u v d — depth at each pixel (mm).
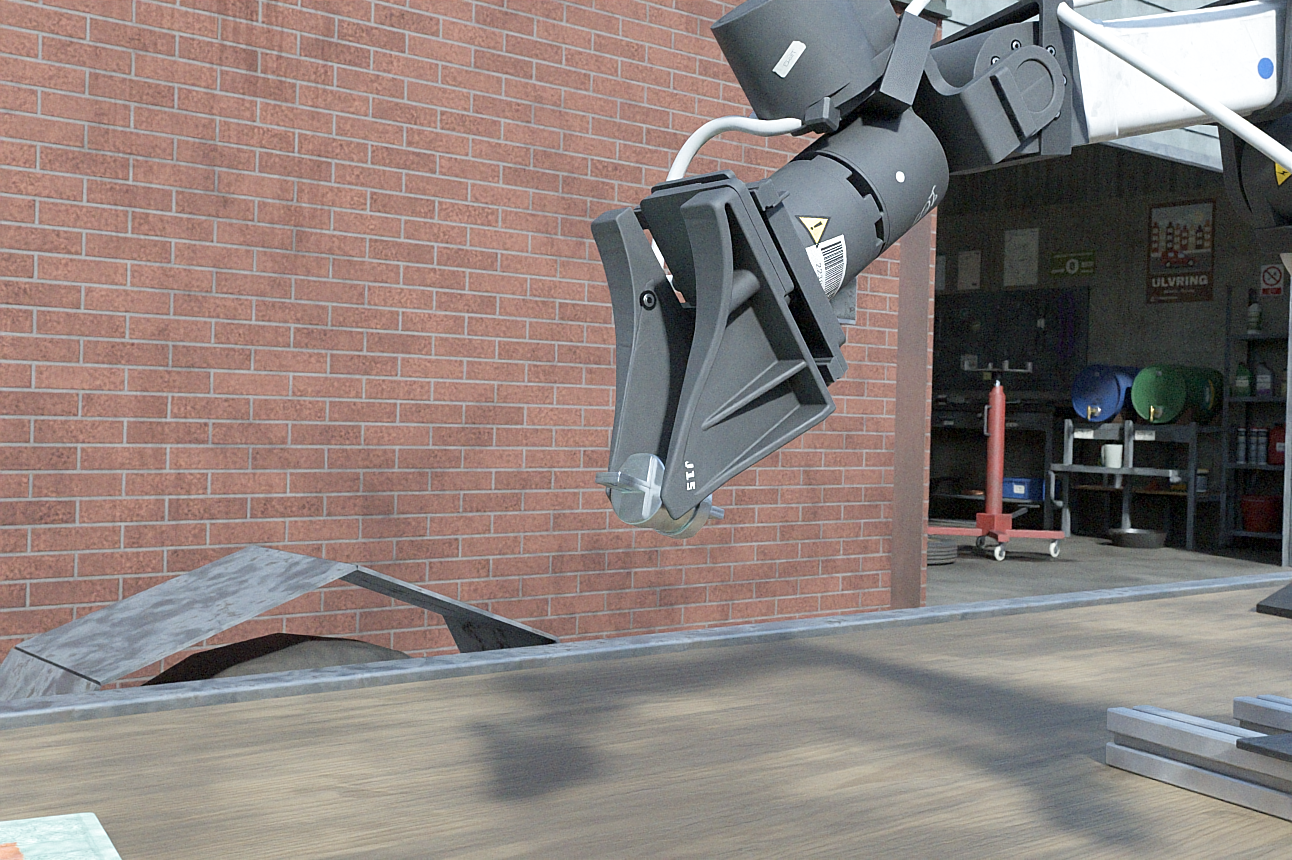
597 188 4587
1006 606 1837
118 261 3623
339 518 4030
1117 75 686
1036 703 1262
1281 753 891
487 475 4342
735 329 574
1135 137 7137
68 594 3563
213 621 1238
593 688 1273
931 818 886
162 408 3702
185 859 770
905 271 5556
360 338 4059
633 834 835
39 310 3505
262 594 1281
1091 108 672
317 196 3966
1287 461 8305
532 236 4429
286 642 1369
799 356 576
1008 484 10718
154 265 3682
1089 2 659
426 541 4211
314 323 3968
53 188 3520
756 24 604
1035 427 10858
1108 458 10177
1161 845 845
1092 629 1733
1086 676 1406
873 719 1174
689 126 4830
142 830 820
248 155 3836
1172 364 9668
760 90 621
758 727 1131
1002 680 1370
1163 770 992
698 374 560
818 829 855
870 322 5431
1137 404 9662
